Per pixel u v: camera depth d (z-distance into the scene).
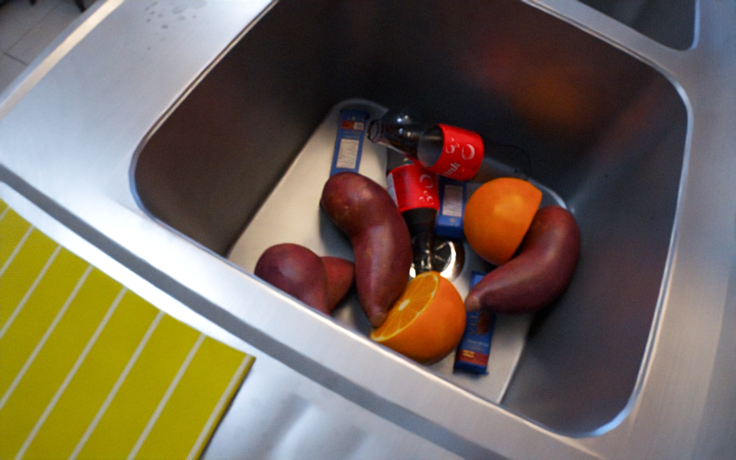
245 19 0.377
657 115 0.424
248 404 0.259
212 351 0.269
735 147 0.365
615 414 0.273
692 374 0.277
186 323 0.274
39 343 0.261
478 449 0.254
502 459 0.251
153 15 0.375
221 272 0.286
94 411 0.248
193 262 0.288
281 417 0.259
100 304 0.274
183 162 0.382
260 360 0.270
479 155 0.517
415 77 0.572
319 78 0.558
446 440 0.256
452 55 0.517
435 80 0.561
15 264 0.280
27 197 0.301
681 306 0.297
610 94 0.452
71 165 0.310
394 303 0.496
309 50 0.498
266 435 0.253
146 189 0.338
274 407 0.260
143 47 0.359
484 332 0.503
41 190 0.300
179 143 0.365
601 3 0.727
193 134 0.377
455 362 0.500
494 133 0.584
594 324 0.383
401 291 0.487
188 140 0.375
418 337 0.429
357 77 0.610
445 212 0.559
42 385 0.250
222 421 0.256
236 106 0.419
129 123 0.327
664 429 0.261
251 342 0.273
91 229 0.292
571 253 0.474
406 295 0.489
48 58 0.345
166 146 0.351
